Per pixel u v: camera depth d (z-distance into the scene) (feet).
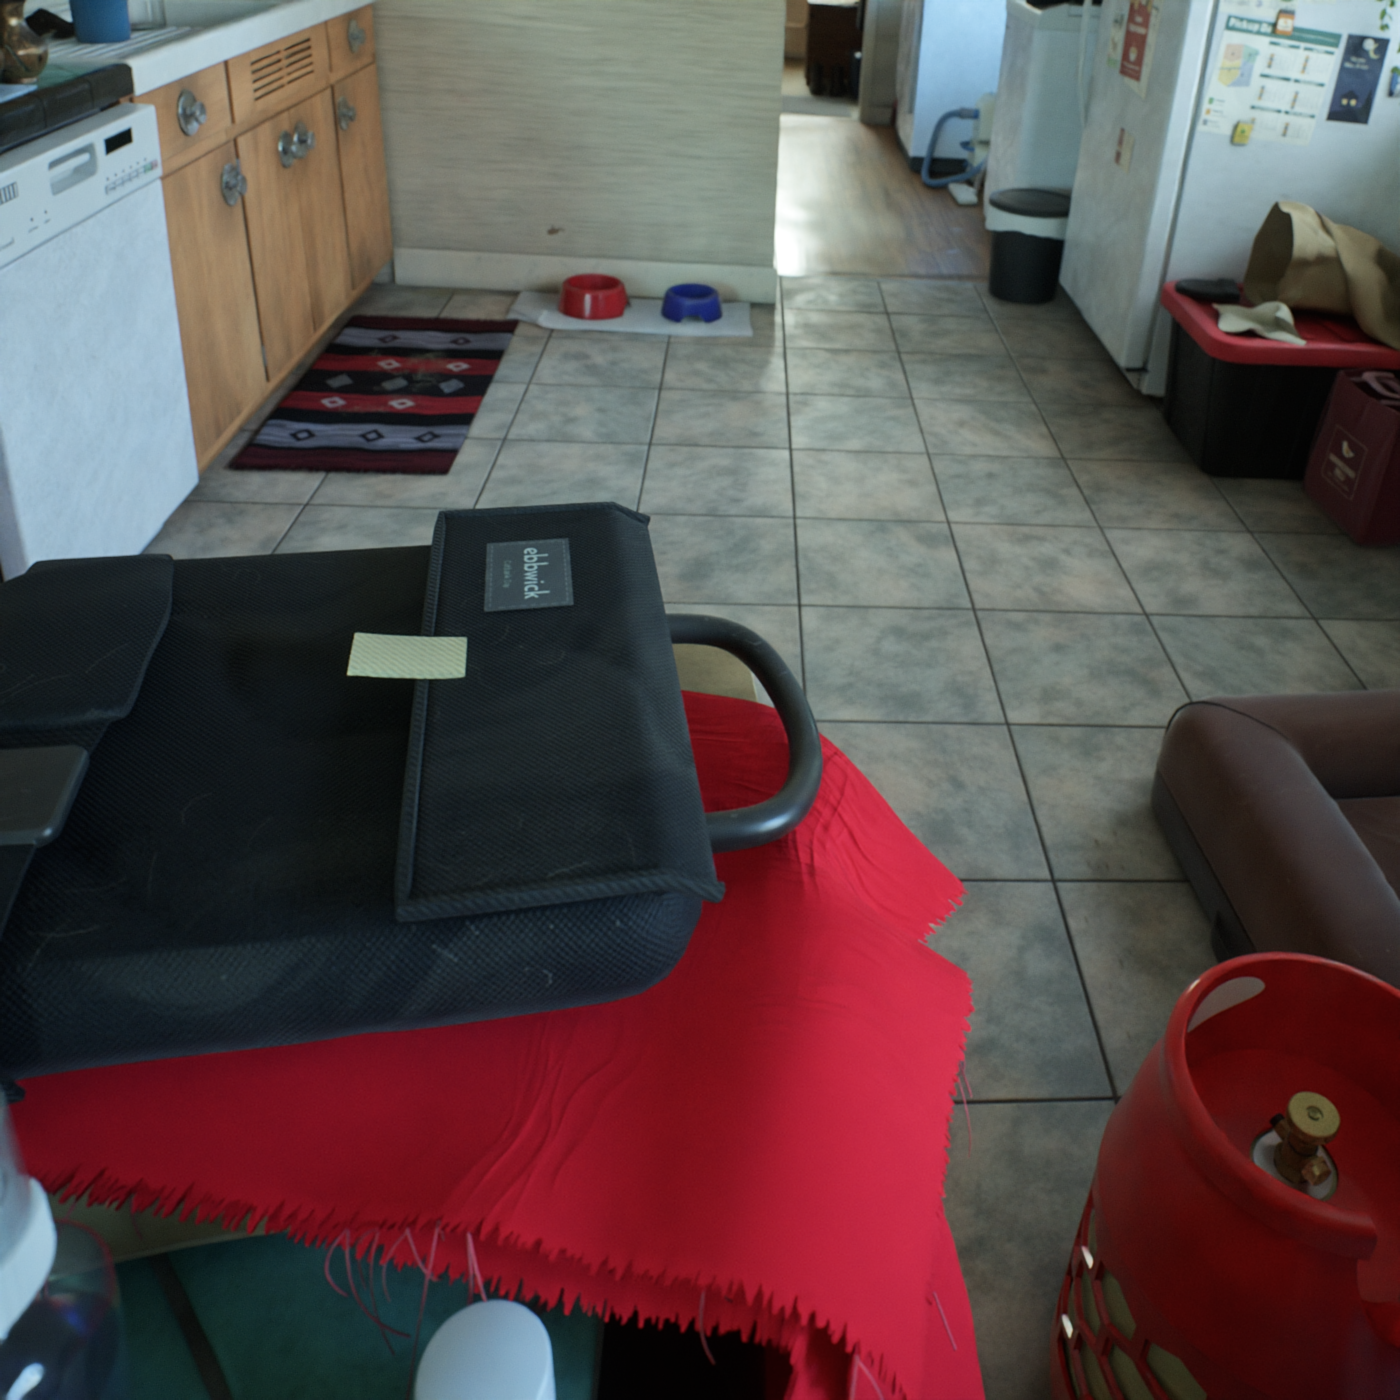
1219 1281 2.812
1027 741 6.612
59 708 1.278
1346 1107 3.314
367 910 1.139
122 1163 1.057
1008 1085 4.708
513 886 1.134
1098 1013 5.042
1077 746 6.604
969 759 6.444
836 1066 1.174
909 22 18.789
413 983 1.130
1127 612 7.862
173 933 1.098
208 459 8.284
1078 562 8.393
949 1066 1.304
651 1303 1.031
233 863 1.169
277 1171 1.059
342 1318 1.121
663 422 10.016
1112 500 9.281
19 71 6.155
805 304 12.976
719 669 1.825
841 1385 1.113
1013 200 13.229
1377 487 8.586
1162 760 6.038
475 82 11.863
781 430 10.031
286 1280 1.147
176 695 1.386
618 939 1.177
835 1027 1.215
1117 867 5.811
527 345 11.356
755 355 11.529
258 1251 1.169
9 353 5.572
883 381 11.151
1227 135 10.049
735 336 11.955
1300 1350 2.745
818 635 7.381
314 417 9.624
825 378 11.124
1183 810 5.780
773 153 12.319
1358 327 9.730
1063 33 13.567
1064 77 13.772
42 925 1.083
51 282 5.902
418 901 1.103
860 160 19.569
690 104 12.068
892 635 7.435
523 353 11.171
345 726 1.366
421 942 1.132
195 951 1.084
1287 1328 2.743
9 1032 1.045
